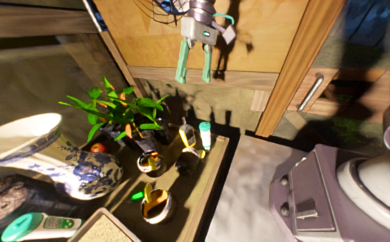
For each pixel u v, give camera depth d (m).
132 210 0.364
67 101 1.026
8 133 0.246
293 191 0.303
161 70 0.574
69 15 0.482
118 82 3.408
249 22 0.333
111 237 0.283
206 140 0.437
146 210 0.291
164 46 0.490
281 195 0.332
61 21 0.468
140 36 0.503
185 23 0.225
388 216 0.145
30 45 0.802
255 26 0.334
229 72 0.446
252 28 0.340
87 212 0.350
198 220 0.305
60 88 0.968
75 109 1.085
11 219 0.222
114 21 0.503
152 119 0.457
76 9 2.989
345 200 0.178
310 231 0.214
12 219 0.223
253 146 0.528
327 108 0.434
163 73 0.583
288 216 0.293
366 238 0.146
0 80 0.701
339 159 0.231
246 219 0.330
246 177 0.422
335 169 0.216
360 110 0.398
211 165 0.465
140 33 0.493
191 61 0.489
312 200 0.227
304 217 0.235
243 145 0.536
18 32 0.393
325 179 0.211
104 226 0.300
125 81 3.420
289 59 0.344
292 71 0.361
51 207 0.274
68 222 0.277
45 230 0.233
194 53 0.460
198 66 0.492
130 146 0.533
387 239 0.144
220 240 0.300
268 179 0.411
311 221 0.214
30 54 0.442
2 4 2.279
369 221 0.158
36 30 0.422
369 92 0.357
